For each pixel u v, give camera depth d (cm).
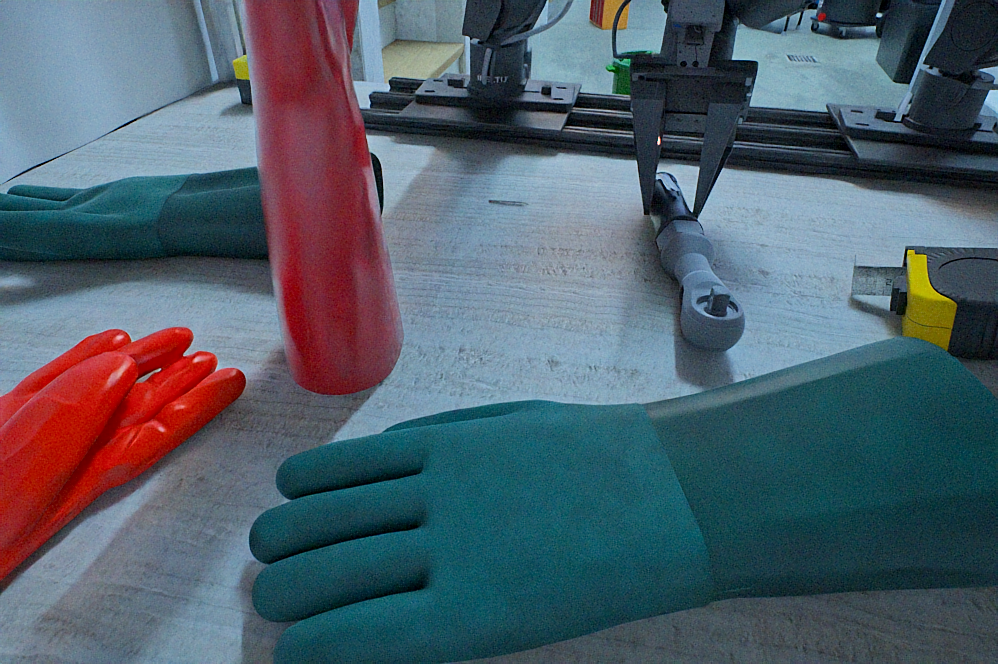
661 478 27.0
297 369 38.5
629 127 76.3
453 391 39.2
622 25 472.1
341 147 32.0
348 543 26.6
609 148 71.2
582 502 26.5
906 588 26.7
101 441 33.2
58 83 67.0
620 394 39.2
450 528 26.1
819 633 27.2
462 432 29.3
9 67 62.0
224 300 46.8
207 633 26.8
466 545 25.5
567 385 39.8
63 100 67.9
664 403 30.1
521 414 30.3
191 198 49.4
